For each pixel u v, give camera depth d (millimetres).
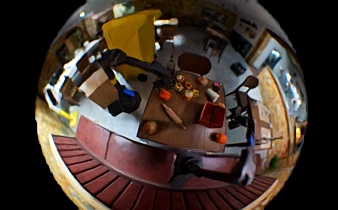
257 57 2026
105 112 1329
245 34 2163
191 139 567
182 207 328
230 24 2988
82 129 728
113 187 356
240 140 1290
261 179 378
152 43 1410
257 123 651
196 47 2440
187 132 585
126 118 1329
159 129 580
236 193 373
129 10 2965
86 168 352
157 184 666
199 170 316
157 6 2959
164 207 315
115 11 2375
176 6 2917
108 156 679
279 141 766
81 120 776
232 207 191
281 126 832
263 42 1179
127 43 868
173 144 547
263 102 1796
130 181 571
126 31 673
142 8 3036
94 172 386
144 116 608
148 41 1185
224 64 2204
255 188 282
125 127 1268
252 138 230
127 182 516
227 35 3997
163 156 756
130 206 236
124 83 1610
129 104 576
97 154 656
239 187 467
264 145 539
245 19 1475
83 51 1142
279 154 577
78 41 1796
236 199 280
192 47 2405
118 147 737
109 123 1259
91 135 731
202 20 3377
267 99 1589
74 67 983
